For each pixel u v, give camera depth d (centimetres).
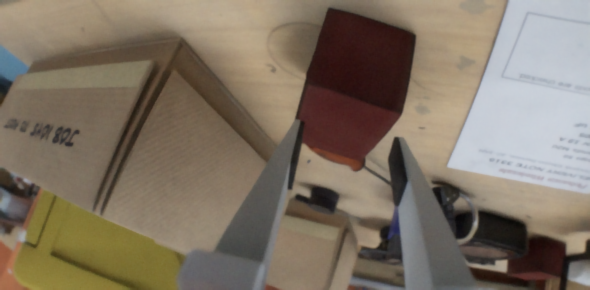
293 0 18.5
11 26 30.9
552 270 38.9
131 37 26.9
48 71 31.5
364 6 17.4
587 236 35.9
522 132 21.9
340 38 17.3
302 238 56.3
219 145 29.3
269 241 9.1
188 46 25.7
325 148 22.7
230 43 24.1
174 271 108.9
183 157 25.7
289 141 13.7
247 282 7.6
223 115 30.5
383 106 16.1
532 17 13.6
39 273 89.9
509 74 17.5
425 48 18.6
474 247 39.9
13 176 359.5
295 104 29.5
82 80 26.8
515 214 36.6
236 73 27.6
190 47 26.0
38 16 27.4
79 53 31.9
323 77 16.3
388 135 29.4
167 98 23.5
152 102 23.2
